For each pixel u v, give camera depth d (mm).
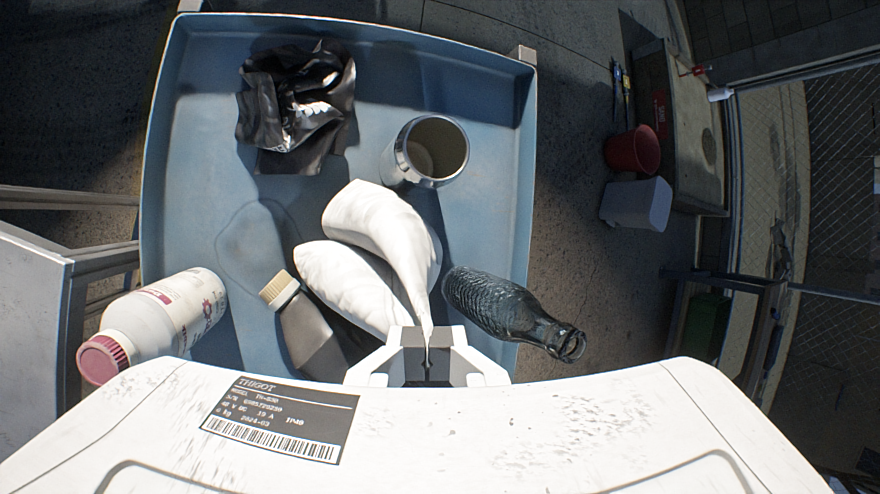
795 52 1229
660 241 1897
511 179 405
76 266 220
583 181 1556
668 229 1932
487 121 385
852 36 883
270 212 301
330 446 54
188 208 262
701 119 1674
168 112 234
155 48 750
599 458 51
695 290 1823
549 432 60
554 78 1441
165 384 58
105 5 620
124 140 754
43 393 185
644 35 1749
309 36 289
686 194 1592
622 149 1451
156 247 243
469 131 377
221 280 284
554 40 1429
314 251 267
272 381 71
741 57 1638
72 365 223
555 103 1453
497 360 422
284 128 268
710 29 1844
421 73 347
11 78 500
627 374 78
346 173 328
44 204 328
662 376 74
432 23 1181
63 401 204
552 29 1420
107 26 642
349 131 324
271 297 267
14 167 549
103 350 105
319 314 259
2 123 507
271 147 259
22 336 175
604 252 1662
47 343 190
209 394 60
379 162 328
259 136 260
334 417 62
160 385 57
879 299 888
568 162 1507
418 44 323
